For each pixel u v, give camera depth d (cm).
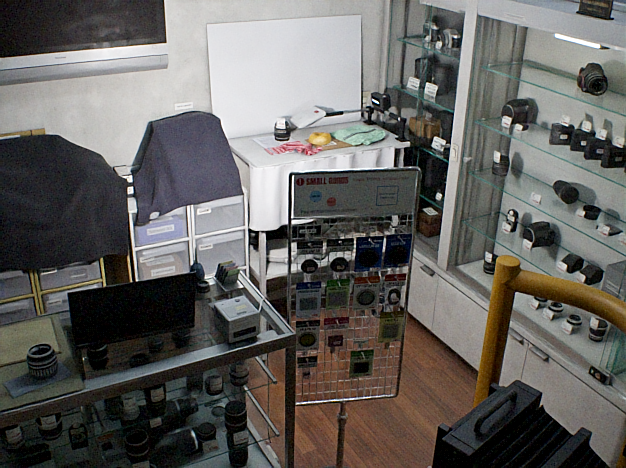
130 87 306.7
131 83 306.2
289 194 211.7
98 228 288.2
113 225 291.1
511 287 231.2
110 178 283.8
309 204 214.7
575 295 221.9
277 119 327.8
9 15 262.1
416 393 333.8
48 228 277.1
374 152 327.4
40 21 268.5
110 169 287.1
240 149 321.5
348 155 320.5
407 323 387.8
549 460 118.8
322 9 335.2
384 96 343.3
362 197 216.6
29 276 299.3
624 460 181.2
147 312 205.8
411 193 218.7
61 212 277.1
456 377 345.5
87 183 279.8
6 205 267.7
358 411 321.3
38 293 287.7
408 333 379.1
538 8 261.7
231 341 210.8
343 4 339.4
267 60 330.6
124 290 196.4
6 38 265.1
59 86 291.9
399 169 213.8
